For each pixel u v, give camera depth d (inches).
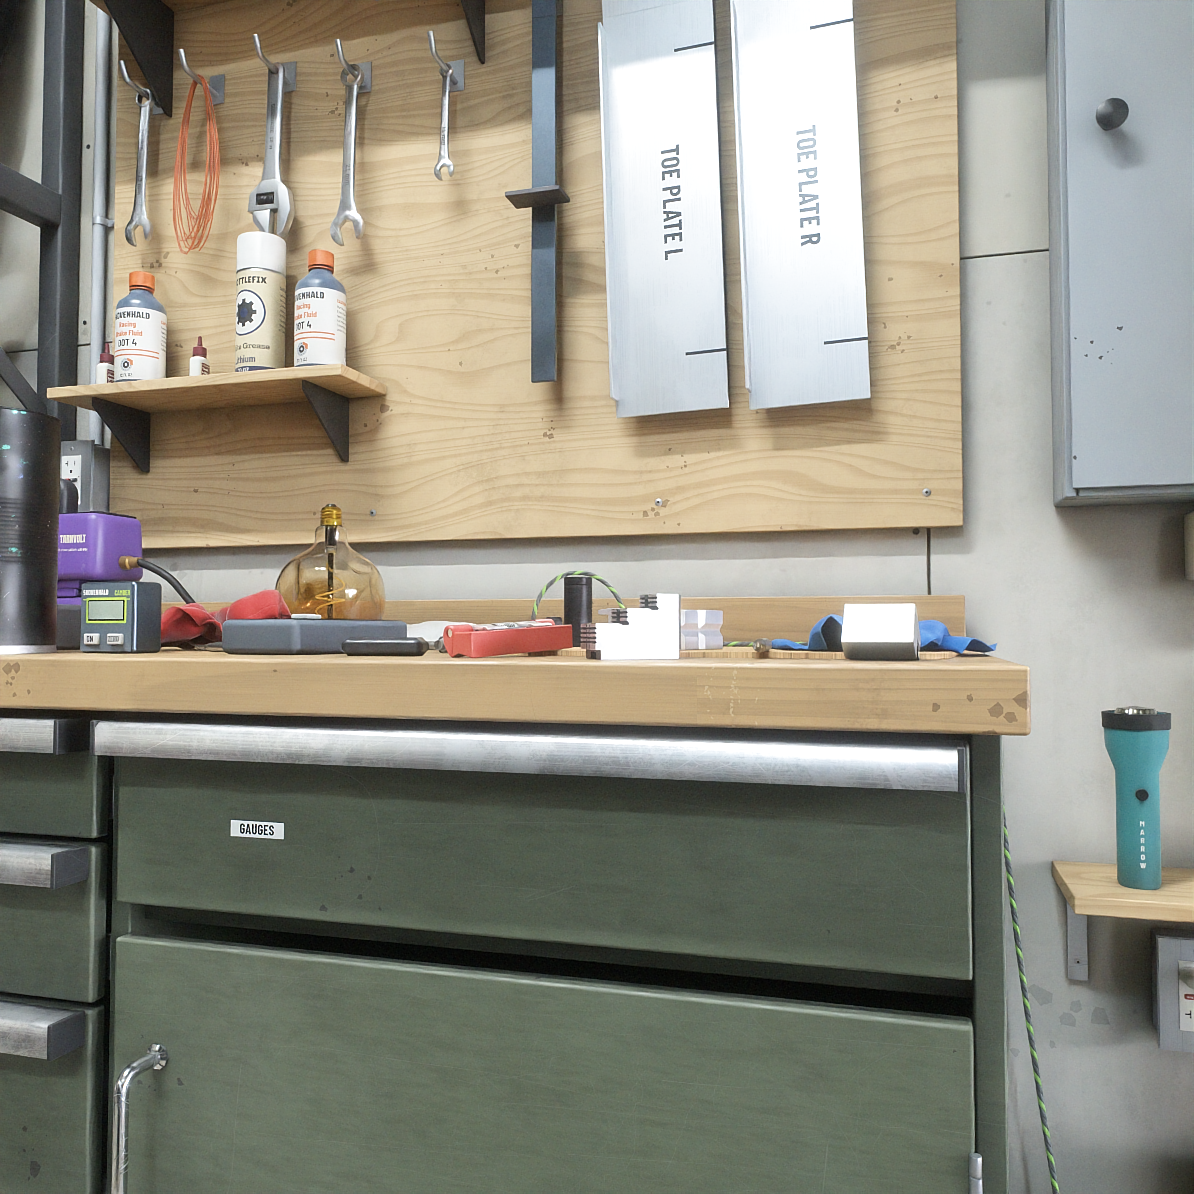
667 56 50.19
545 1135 25.64
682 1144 24.65
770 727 23.35
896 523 47.49
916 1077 23.19
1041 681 46.24
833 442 48.45
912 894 23.35
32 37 64.41
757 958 24.30
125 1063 29.30
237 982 28.34
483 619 52.57
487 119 54.23
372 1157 26.98
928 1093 23.10
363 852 27.38
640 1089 24.99
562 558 53.02
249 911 28.32
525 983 25.95
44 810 30.45
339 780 27.66
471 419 53.86
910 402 47.51
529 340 53.08
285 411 57.13
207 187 59.18
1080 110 42.81
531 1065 25.81
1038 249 46.97
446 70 53.53
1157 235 41.80
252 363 53.99
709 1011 24.58
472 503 53.67
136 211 58.56
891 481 47.62
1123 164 42.26
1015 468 46.88
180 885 28.99
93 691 28.75
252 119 58.46
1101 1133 44.87
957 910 23.07
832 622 29.31
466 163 54.49
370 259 55.94
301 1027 27.72
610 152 50.85
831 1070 23.72
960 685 22.19
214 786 28.79
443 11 55.21
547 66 51.65
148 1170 28.95
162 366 57.16
